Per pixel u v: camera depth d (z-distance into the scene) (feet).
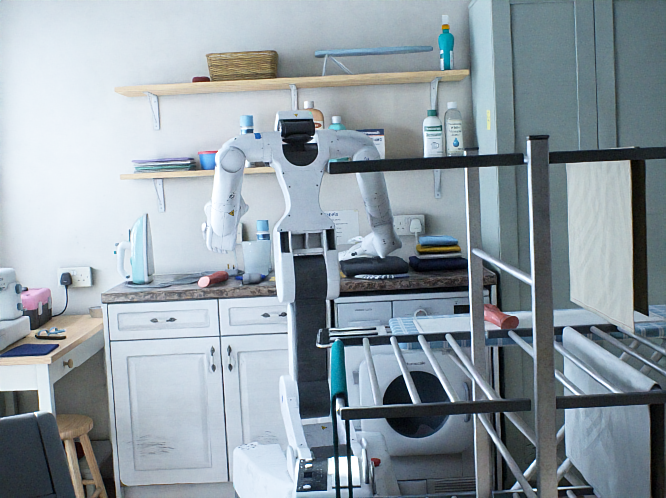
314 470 8.274
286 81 12.356
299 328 10.142
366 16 13.096
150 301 11.514
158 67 13.144
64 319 12.985
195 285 11.821
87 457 11.431
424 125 12.767
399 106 13.202
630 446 5.553
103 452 12.881
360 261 12.461
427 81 13.034
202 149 13.241
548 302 4.899
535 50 11.366
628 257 5.441
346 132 10.230
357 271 11.960
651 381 5.210
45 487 5.988
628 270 5.456
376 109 13.204
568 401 5.024
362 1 13.079
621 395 5.024
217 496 11.822
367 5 13.084
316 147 10.179
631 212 5.332
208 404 11.557
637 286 5.537
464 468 11.689
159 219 13.321
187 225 13.329
